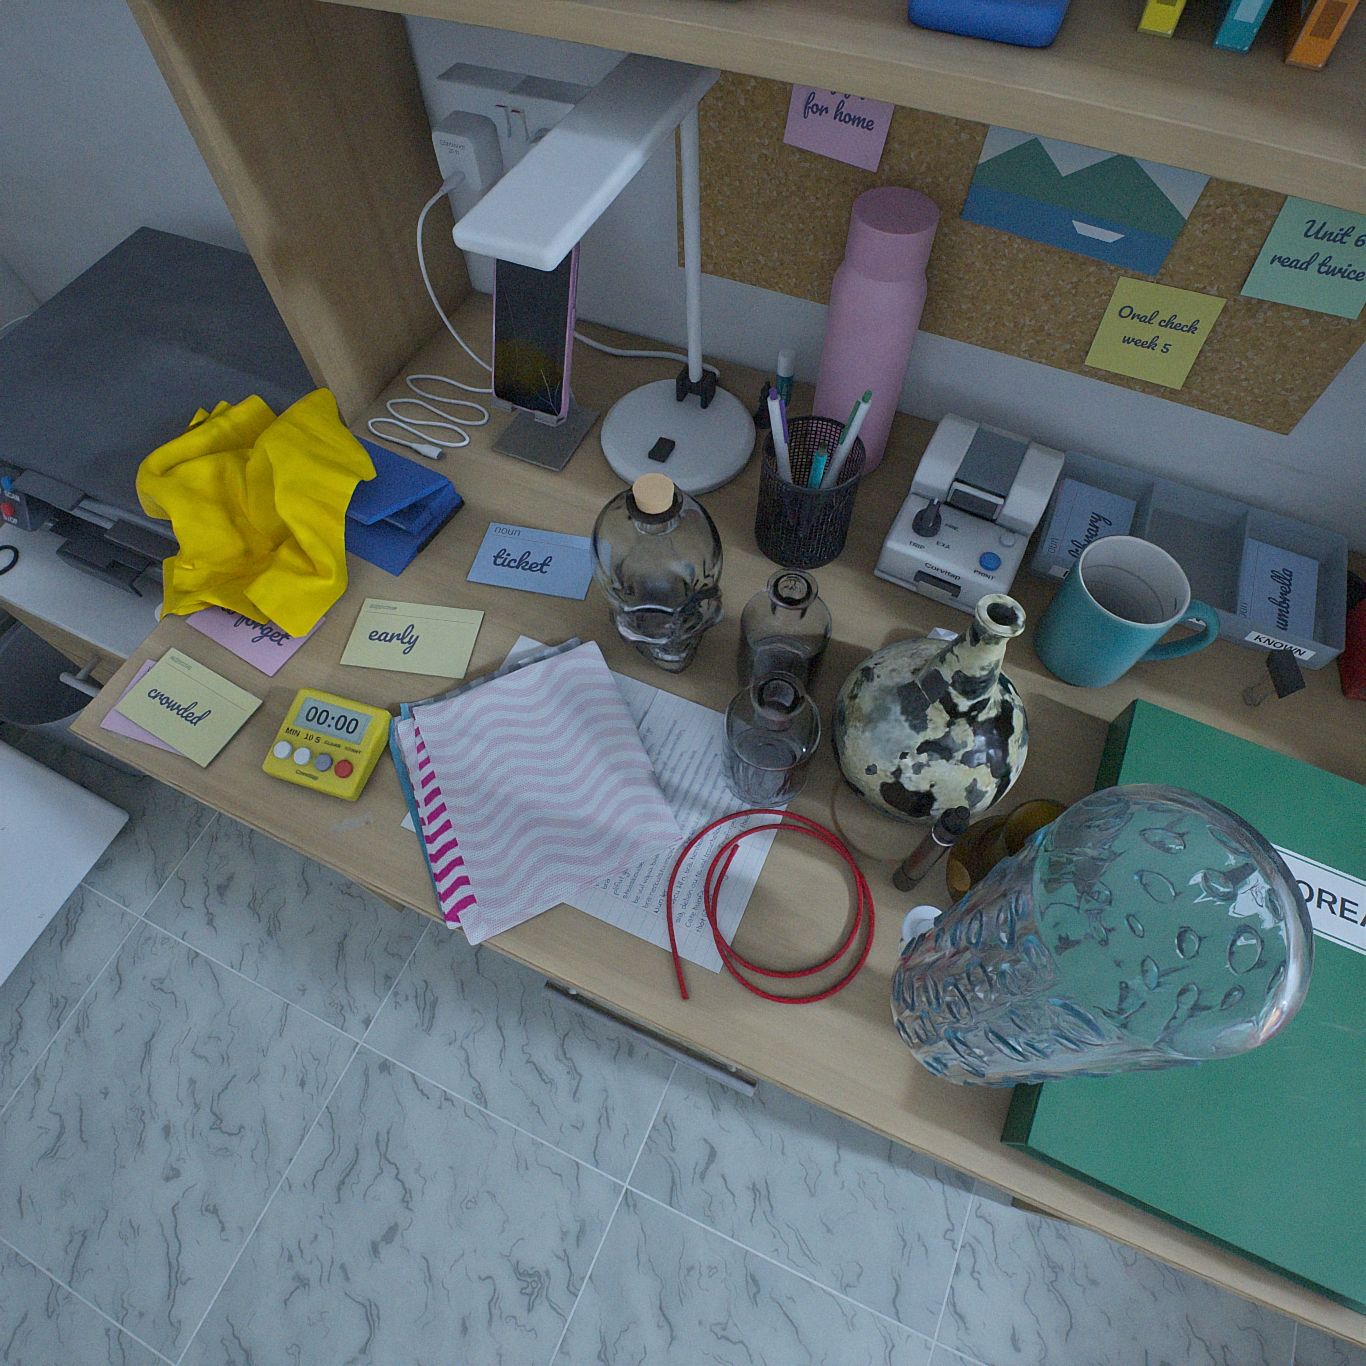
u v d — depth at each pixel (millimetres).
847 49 349
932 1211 1067
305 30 575
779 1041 506
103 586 865
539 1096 1145
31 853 1157
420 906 551
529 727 607
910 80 347
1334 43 331
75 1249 1050
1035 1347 988
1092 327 622
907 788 522
